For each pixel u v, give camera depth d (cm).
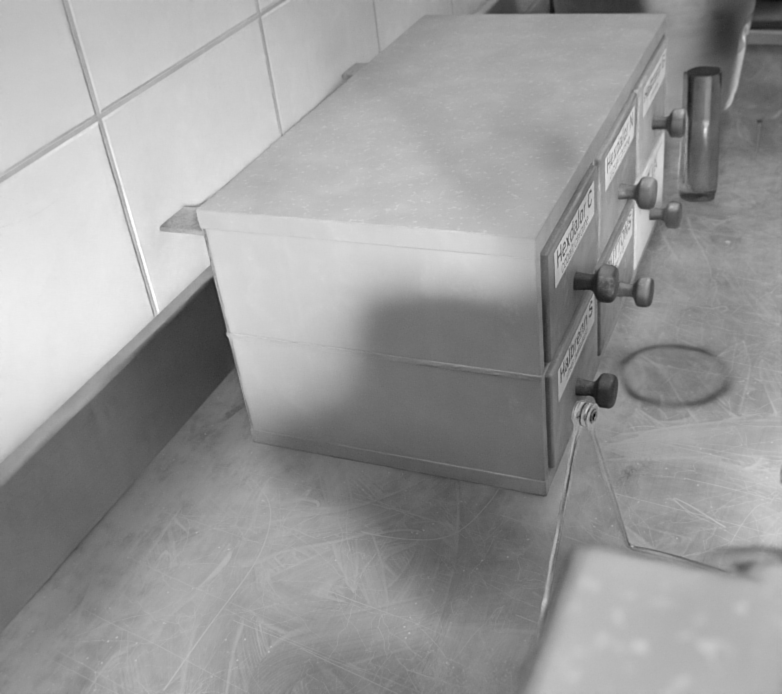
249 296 60.4
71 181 58.3
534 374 55.2
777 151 95.3
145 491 64.9
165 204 66.9
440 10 107.3
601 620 14.4
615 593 14.8
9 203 54.1
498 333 54.6
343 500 61.9
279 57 78.0
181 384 69.2
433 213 54.0
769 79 110.5
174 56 65.8
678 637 14.0
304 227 55.8
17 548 56.3
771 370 67.5
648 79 72.5
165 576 58.3
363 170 59.9
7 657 54.6
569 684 13.6
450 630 52.5
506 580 54.9
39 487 57.3
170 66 65.5
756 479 59.0
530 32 78.1
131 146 62.9
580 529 57.4
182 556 59.5
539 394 55.9
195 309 69.6
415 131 64.0
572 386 61.6
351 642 52.6
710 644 13.8
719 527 56.2
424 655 51.4
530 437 57.9
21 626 56.4
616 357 70.8
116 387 62.6
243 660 52.5
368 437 63.2
